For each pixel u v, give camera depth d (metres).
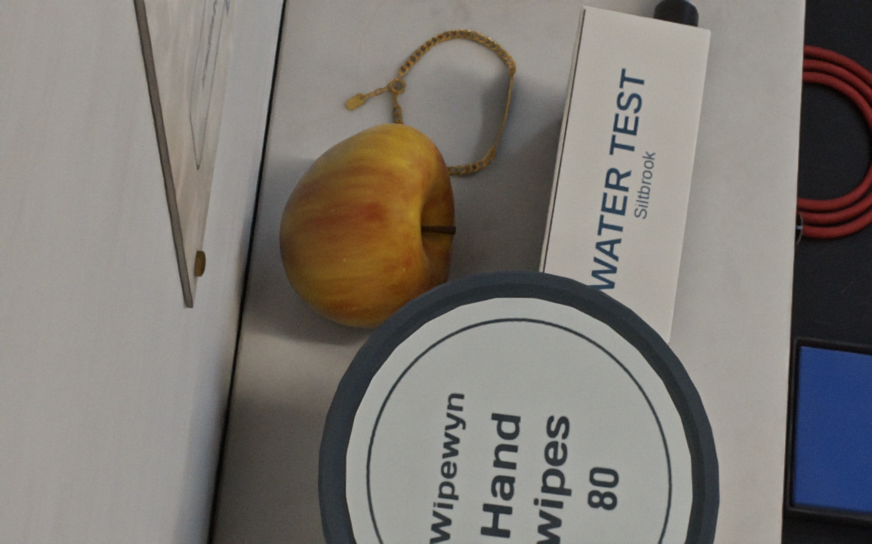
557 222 0.816
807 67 1.578
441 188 0.864
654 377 0.739
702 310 0.898
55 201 0.477
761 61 0.938
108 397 0.578
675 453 0.730
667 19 0.918
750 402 0.885
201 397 0.791
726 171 0.920
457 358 0.740
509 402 0.735
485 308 0.746
